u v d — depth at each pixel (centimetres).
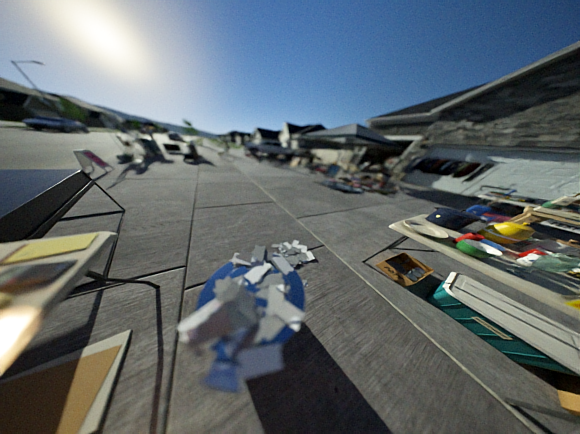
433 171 605.5
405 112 720.3
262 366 36.0
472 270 151.5
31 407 50.6
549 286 62.8
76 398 53.2
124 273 102.8
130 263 111.0
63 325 73.0
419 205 366.3
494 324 82.3
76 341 68.3
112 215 167.4
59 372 58.2
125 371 61.6
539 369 79.3
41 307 34.9
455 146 586.7
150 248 127.4
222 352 37.4
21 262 44.7
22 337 30.9
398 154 1206.3
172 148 798.0
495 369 77.0
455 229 107.8
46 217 80.3
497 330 81.8
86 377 57.9
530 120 438.5
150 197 224.2
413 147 701.1
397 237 198.4
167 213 185.9
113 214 169.5
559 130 406.0
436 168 594.2
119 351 65.8
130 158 471.8
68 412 50.5
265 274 61.1
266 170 591.3
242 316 43.4
